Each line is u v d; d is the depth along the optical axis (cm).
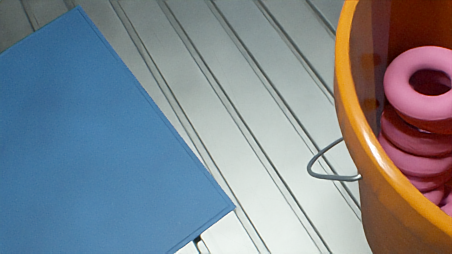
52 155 56.0
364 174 28.3
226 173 55.6
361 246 52.9
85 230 52.9
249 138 58.5
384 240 40.7
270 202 54.5
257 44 61.9
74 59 60.8
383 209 33.9
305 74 60.4
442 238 25.5
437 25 40.9
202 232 53.0
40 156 55.9
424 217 25.0
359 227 53.6
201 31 62.6
